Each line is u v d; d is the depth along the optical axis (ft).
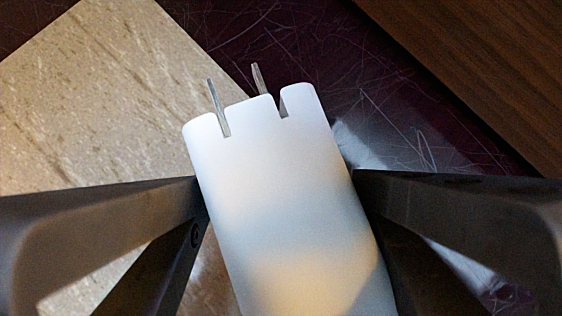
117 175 0.525
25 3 0.588
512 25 0.365
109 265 0.500
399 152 0.538
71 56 0.562
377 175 0.311
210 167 0.310
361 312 0.284
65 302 0.490
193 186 0.329
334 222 0.299
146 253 0.303
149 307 0.262
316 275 0.290
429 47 0.477
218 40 0.574
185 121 0.541
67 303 0.490
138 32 0.570
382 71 0.564
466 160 0.535
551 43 0.346
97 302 0.490
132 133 0.537
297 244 0.295
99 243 0.190
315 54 0.569
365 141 0.541
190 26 0.579
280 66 0.565
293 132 0.315
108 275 0.497
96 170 0.526
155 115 0.543
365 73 0.563
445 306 0.253
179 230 0.323
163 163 0.528
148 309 0.261
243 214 0.300
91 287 0.494
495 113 0.469
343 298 0.286
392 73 0.563
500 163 0.534
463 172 0.532
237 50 0.571
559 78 0.365
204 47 0.572
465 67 0.453
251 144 0.313
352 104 0.553
